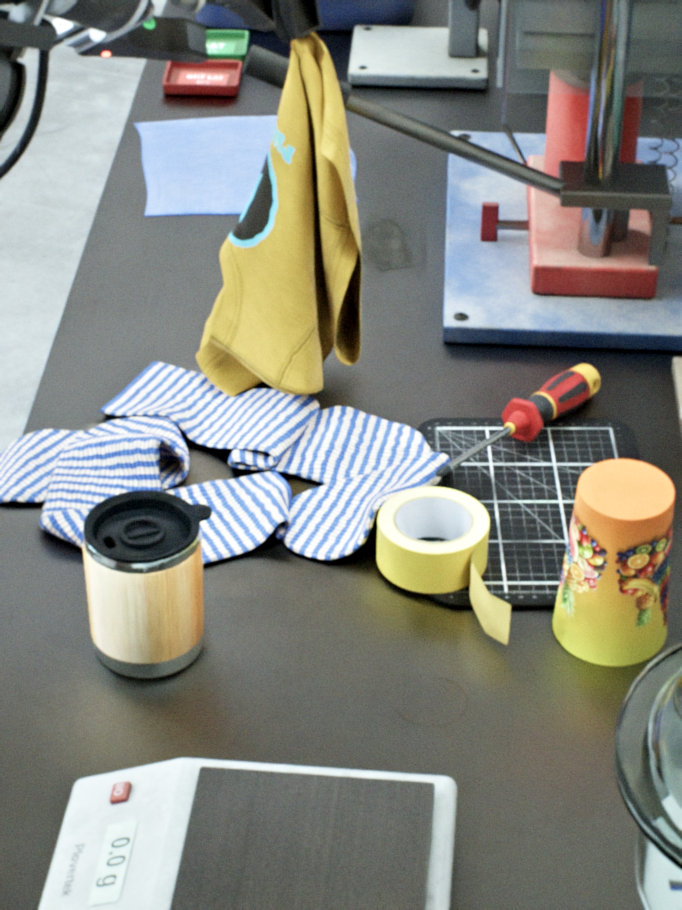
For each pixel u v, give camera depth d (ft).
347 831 3.967
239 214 6.440
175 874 3.915
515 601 4.855
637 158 6.651
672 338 5.765
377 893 3.836
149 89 7.189
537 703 4.578
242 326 5.408
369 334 5.857
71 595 4.878
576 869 4.165
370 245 6.279
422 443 5.363
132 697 4.584
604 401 5.583
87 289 6.053
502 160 5.725
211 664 4.678
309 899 3.822
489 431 5.439
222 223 6.391
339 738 4.480
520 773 4.394
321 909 3.802
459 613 4.835
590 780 4.378
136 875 3.933
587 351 5.792
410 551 4.822
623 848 4.214
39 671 4.653
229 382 5.560
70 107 13.109
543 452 5.361
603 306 5.881
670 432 5.462
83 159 12.510
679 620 4.819
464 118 7.017
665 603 4.670
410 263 6.190
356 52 7.333
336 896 3.829
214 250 6.250
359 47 7.369
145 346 5.795
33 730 4.492
